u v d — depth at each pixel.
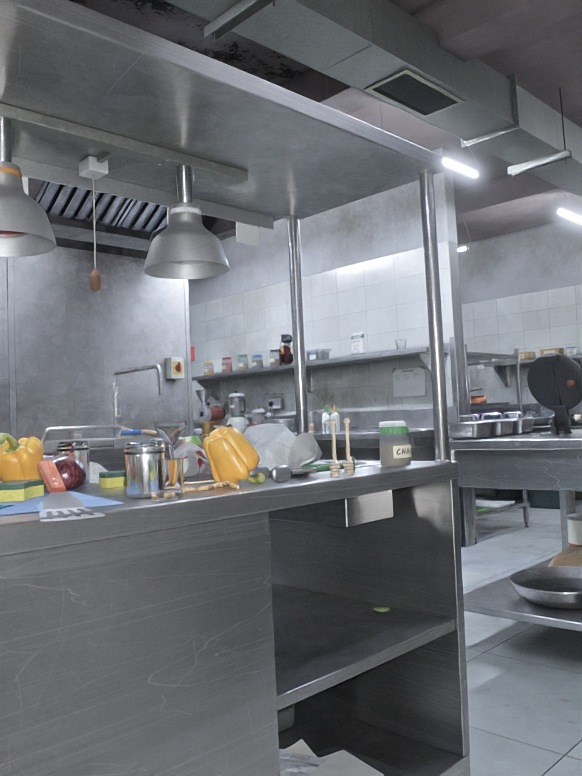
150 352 4.007
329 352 5.726
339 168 1.515
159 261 1.321
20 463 1.160
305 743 1.566
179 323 4.167
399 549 1.616
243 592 1.079
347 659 1.286
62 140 1.238
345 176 1.567
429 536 1.555
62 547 0.874
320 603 1.692
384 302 5.313
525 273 7.303
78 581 0.886
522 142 3.889
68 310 3.659
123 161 1.412
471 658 2.612
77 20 0.922
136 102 1.153
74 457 1.265
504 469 2.590
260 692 1.089
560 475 2.431
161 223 3.969
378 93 3.208
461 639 1.504
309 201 1.739
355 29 2.704
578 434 2.661
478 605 2.639
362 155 1.443
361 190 1.671
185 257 1.312
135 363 3.930
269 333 6.259
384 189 1.670
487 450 2.642
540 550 4.542
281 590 1.840
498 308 7.533
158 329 4.057
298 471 1.257
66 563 0.876
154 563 0.969
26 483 1.088
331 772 1.439
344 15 2.661
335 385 5.677
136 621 0.942
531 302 7.254
